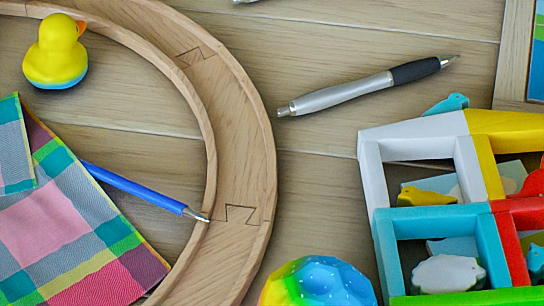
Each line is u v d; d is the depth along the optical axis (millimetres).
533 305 642
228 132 765
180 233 712
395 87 802
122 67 823
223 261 689
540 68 798
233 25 853
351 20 854
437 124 736
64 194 732
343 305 598
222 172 740
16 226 716
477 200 691
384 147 731
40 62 793
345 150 760
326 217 719
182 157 758
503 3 866
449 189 725
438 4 866
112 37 843
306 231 712
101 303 674
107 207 725
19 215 723
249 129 767
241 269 684
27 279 686
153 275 683
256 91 784
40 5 856
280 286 607
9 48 841
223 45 819
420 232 691
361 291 613
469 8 862
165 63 807
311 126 776
